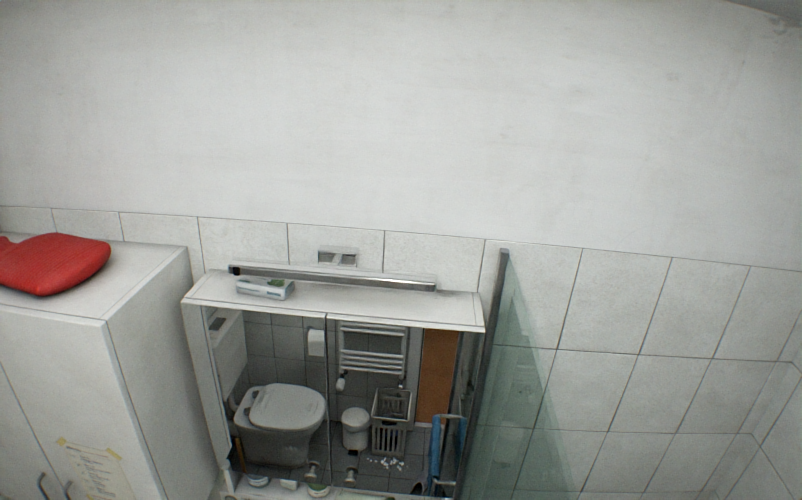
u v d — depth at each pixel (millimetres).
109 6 752
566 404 1084
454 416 935
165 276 885
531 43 743
